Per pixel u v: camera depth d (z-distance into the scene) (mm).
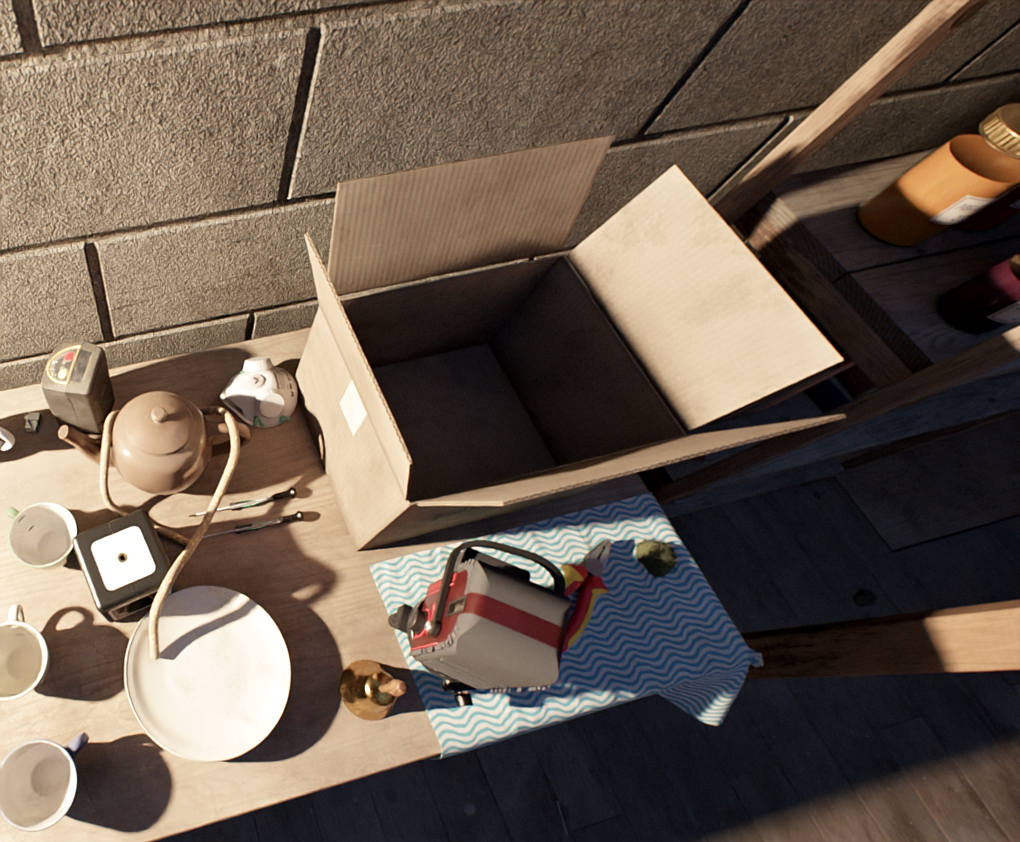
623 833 1273
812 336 516
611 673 687
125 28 460
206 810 625
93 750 648
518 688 551
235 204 656
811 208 798
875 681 1413
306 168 633
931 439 1343
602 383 694
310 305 877
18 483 781
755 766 1332
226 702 648
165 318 817
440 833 1269
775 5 596
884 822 1289
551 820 1282
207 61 499
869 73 662
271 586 728
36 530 737
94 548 640
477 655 514
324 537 755
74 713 663
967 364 639
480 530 762
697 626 711
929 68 743
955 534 1584
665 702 1387
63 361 718
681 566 744
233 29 485
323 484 787
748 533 1568
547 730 1358
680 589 731
